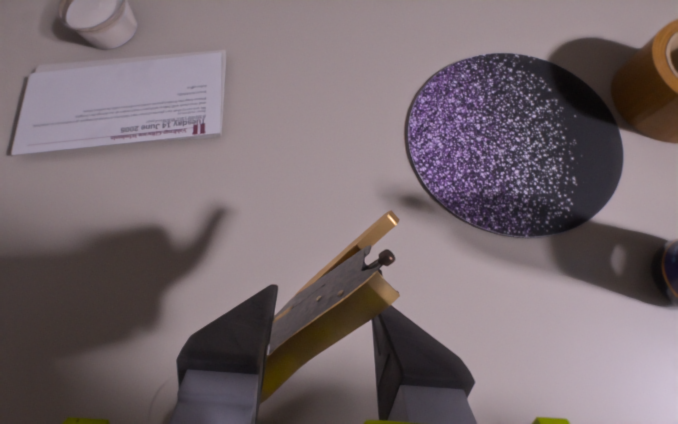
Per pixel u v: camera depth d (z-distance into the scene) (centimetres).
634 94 30.0
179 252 29.9
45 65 36.2
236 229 30.3
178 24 38.1
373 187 30.9
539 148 30.9
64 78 35.0
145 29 38.1
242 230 30.2
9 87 36.5
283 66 35.5
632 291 27.0
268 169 32.0
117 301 28.8
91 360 27.5
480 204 29.5
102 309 28.7
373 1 37.7
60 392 26.8
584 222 28.6
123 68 35.0
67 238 30.8
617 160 30.2
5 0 40.6
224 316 12.8
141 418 26.0
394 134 32.4
